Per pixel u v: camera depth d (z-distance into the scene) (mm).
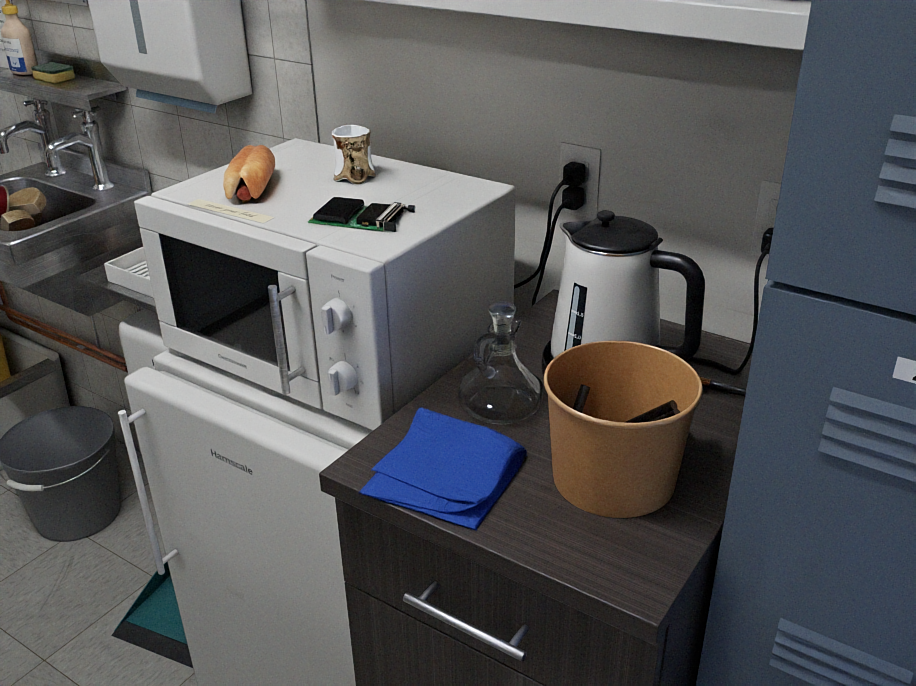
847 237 791
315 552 1350
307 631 1467
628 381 1138
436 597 1140
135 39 1687
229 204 1348
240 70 1711
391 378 1263
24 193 2074
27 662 2005
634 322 1220
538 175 1485
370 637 1270
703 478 1114
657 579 969
